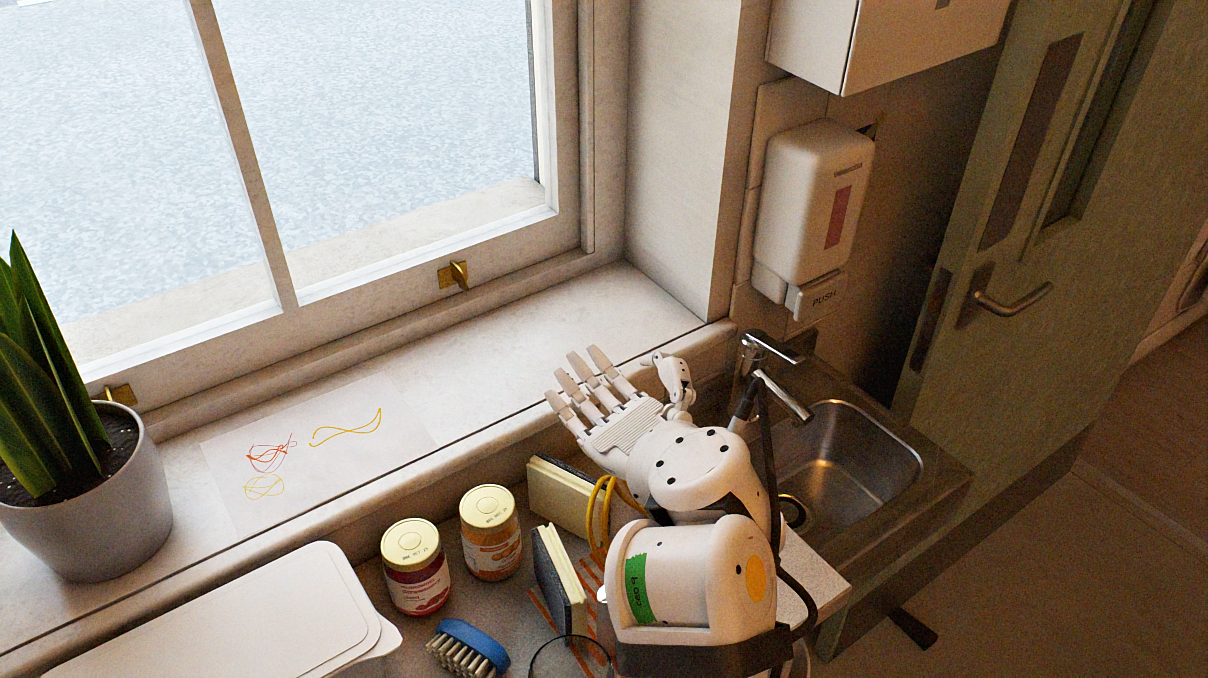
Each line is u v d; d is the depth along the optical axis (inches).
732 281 47.11
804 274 43.41
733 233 44.80
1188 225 69.60
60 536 31.77
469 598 39.96
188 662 31.85
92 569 33.71
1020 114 41.85
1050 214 54.54
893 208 52.98
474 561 39.55
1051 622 78.79
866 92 44.39
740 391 48.86
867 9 33.78
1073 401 77.64
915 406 54.47
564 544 42.34
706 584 20.96
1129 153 53.30
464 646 36.54
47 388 30.37
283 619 33.25
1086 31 41.37
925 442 49.14
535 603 39.73
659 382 47.67
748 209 43.90
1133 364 106.33
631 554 22.83
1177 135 56.75
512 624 38.95
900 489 50.14
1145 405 100.84
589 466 46.25
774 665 21.60
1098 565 83.61
